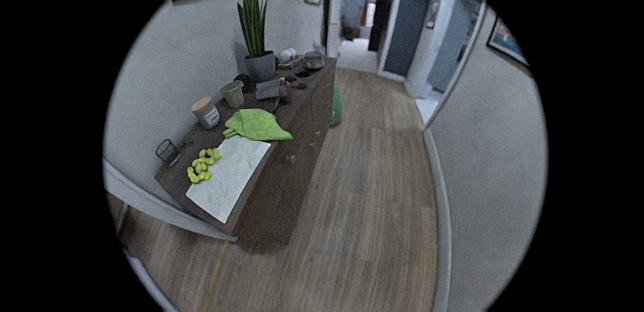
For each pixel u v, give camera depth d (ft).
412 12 4.849
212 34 1.173
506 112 1.450
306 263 2.667
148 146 0.845
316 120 2.610
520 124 1.102
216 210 0.853
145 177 0.828
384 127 5.452
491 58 1.583
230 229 0.790
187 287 1.705
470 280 1.338
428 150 4.741
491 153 1.894
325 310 2.014
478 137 2.352
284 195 1.782
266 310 1.887
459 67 2.924
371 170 4.217
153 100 0.788
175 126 1.176
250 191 0.977
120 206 1.635
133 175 0.666
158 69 0.712
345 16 18.772
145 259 1.590
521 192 0.980
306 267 2.612
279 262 2.628
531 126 0.836
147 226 2.268
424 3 4.103
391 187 3.889
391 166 4.333
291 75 2.195
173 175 0.970
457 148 3.158
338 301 2.152
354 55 12.039
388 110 6.234
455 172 3.088
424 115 6.342
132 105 0.550
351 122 5.499
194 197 0.882
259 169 1.092
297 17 2.959
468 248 1.834
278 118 1.476
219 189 0.955
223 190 0.954
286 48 3.150
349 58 11.150
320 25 4.739
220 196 0.922
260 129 1.303
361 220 3.320
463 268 1.691
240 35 1.645
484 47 1.702
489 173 1.883
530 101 0.781
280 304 2.027
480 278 1.139
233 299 1.896
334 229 3.175
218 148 1.199
